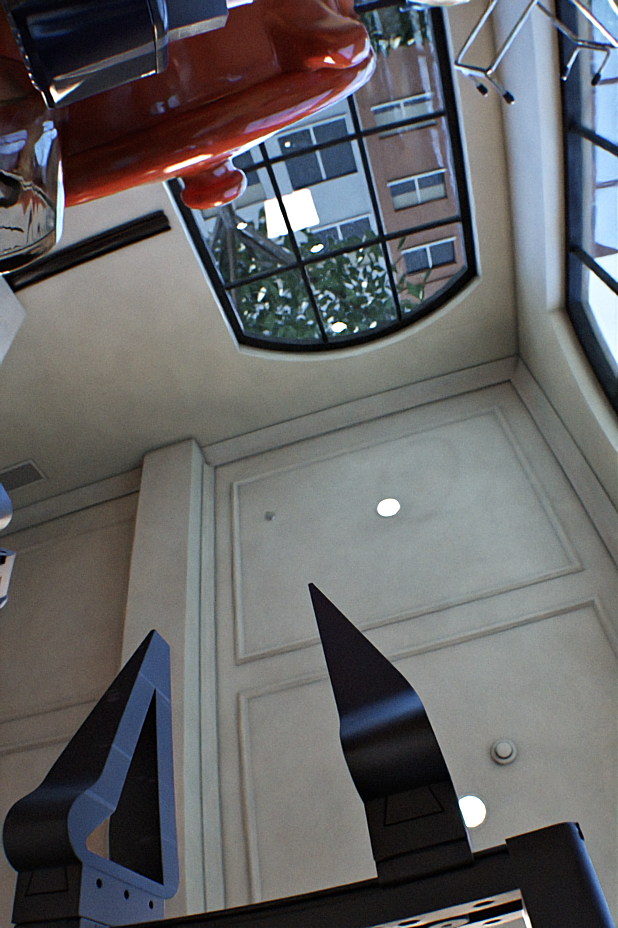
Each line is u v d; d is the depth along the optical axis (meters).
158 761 0.164
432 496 3.286
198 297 3.066
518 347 3.680
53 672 3.118
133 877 0.137
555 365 3.083
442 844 0.109
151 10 0.131
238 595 3.140
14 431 3.464
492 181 2.839
